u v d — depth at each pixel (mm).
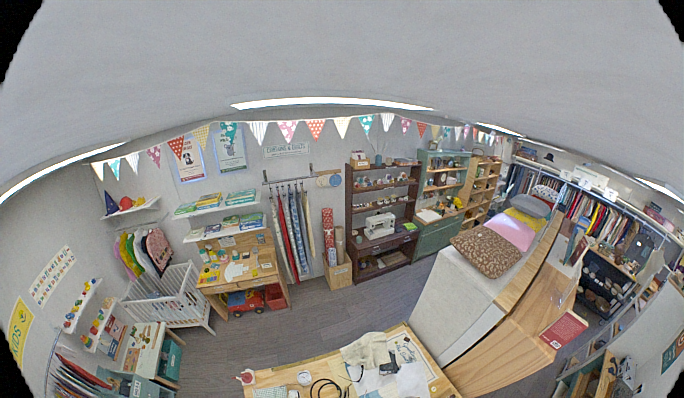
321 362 921
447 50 212
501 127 1357
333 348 1694
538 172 3343
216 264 1737
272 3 107
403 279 2655
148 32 67
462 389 668
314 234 2348
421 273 2745
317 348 1682
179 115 658
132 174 1061
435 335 927
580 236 629
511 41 122
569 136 597
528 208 917
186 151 1293
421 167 2323
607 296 1009
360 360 888
